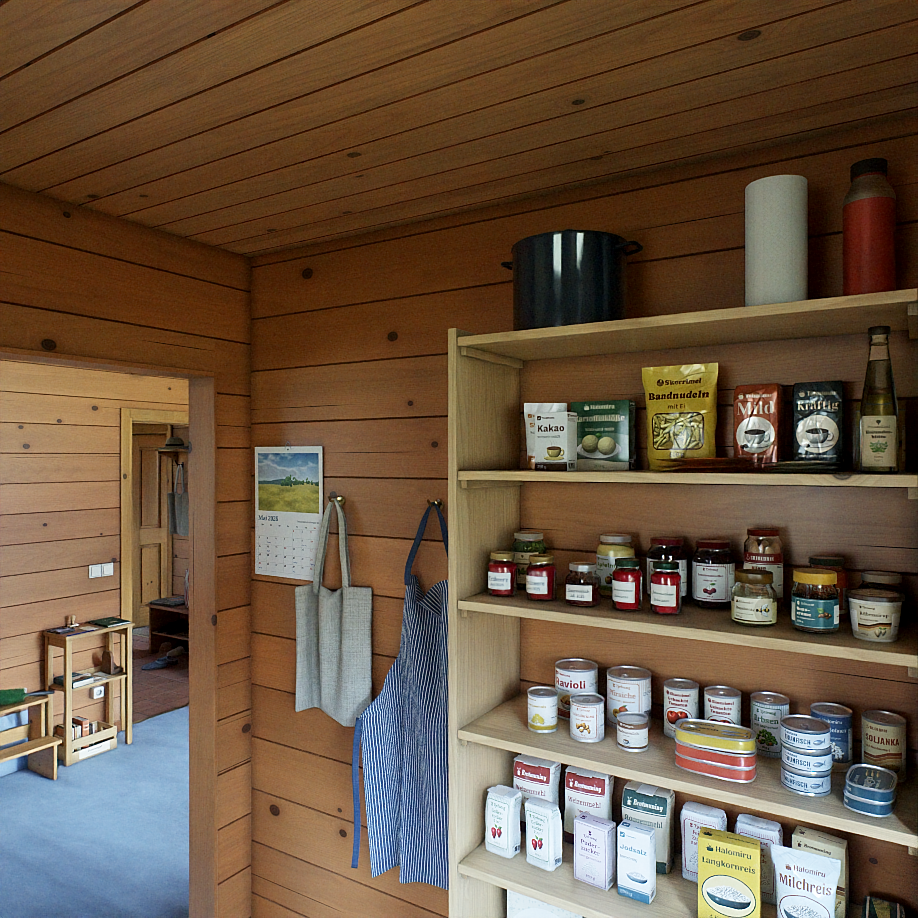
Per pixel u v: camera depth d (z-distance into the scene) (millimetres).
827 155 1520
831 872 1320
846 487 1501
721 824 1536
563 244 1528
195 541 2346
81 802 3722
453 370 1640
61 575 4384
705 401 1553
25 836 3387
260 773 2414
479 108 1410
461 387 1656
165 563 7810
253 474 2432
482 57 1227
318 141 1550
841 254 1506
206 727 2318
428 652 2016
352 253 2204
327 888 2257
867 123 1470
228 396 2360
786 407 1561
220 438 2333
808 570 1359
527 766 1783
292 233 2182
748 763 1367
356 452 2195
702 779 1382
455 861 1637
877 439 1247
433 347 2047
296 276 2327
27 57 1225
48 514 4319
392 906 2123
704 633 1351
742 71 1272
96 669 4526
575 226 1819
